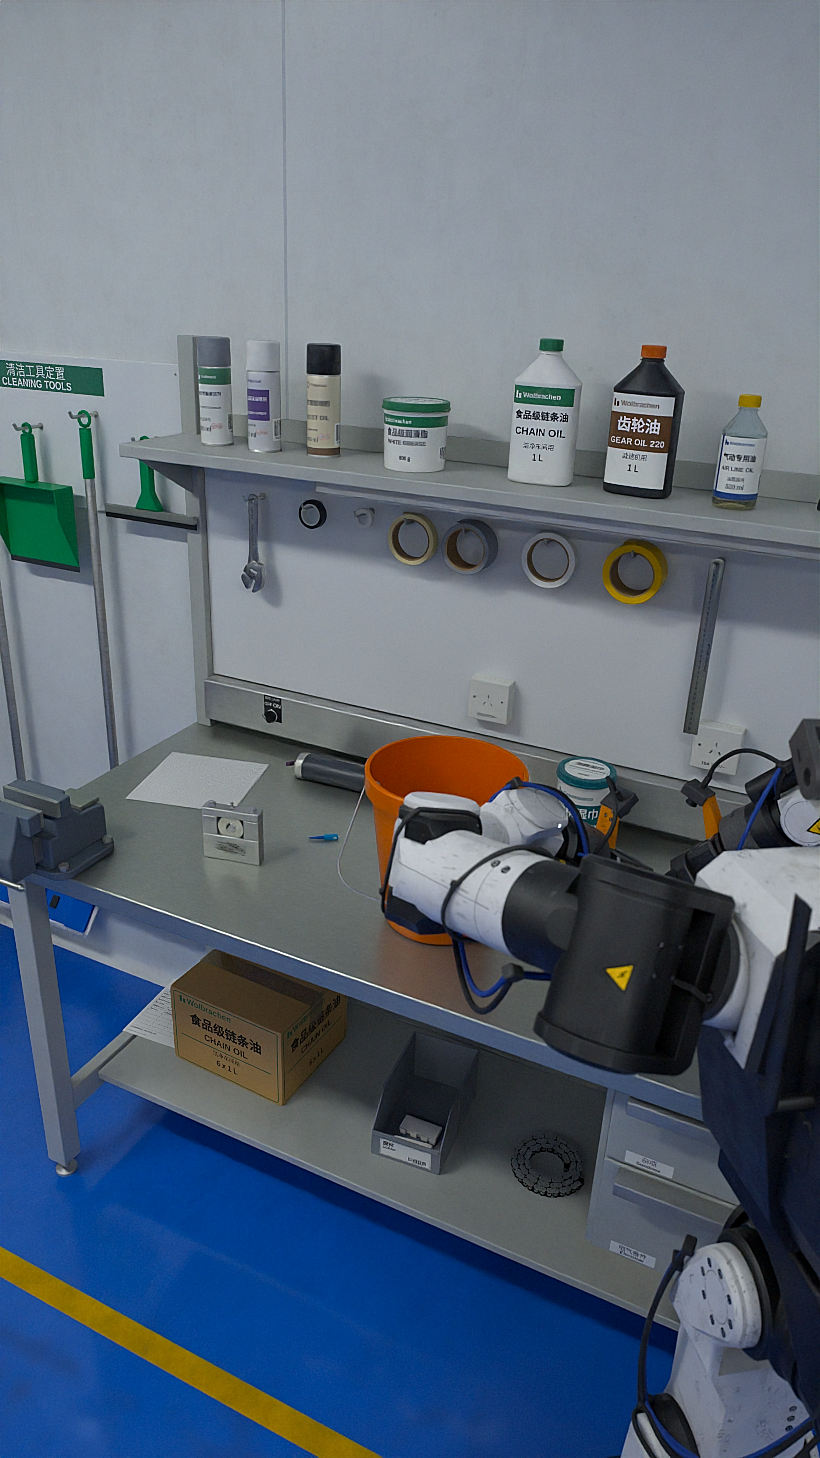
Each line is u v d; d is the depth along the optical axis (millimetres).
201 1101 2142
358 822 1983
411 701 2126
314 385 1835
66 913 2832
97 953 2923
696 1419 1068
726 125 1529
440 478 1730
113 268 2100
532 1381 1822
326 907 1710
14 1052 2546
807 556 1486
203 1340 1870
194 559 2222
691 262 1618
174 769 2163
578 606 1887
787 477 1657
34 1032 2042
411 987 1524
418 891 918
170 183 1974
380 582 2057
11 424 2359
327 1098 2164
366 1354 1858
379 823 1575
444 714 2101
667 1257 1501
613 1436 1737
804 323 1578
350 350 1931
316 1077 2220
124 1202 2145
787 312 1583
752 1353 909
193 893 1734
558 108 1624
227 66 1841
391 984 1529
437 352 1857
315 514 2069
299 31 1761
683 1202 1423
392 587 2049
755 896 789
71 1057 2538
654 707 1891
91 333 2183
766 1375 991
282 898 1730
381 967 1566
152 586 2358
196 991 2168
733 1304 895
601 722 1950
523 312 1763
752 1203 906
